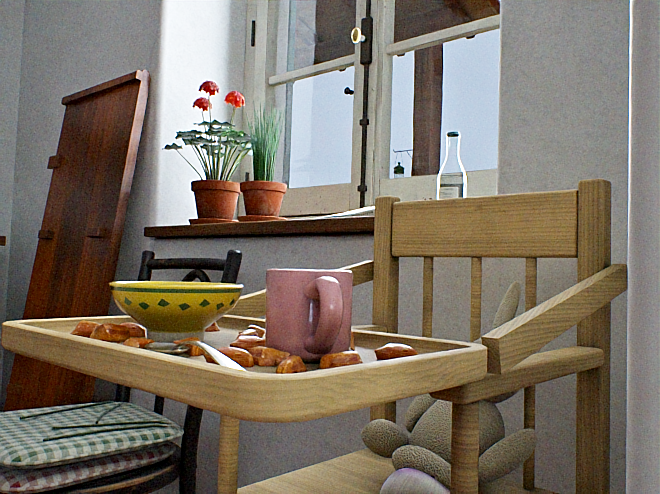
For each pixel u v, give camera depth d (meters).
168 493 1.529
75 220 1.758
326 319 0.388
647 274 0.202
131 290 0.481
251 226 1.341
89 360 0.407
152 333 0.510
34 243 2.132
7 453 0.992
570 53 0.926
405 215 0.864
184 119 1.734
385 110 1.544
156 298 0.477
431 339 0.480
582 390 0.681
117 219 1.615
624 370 0.849
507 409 0.957
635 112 0.209
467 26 1.396
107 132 1.739
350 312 0.438
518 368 0.515
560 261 0.917
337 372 0.316
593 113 0.898
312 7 4.356
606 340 0.677
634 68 0.211
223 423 0.673
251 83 1.875
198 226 1.468
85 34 1.976
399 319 1.103
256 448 1.328
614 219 0.870
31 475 0.989
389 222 0.880
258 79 1.848
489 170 1.326
